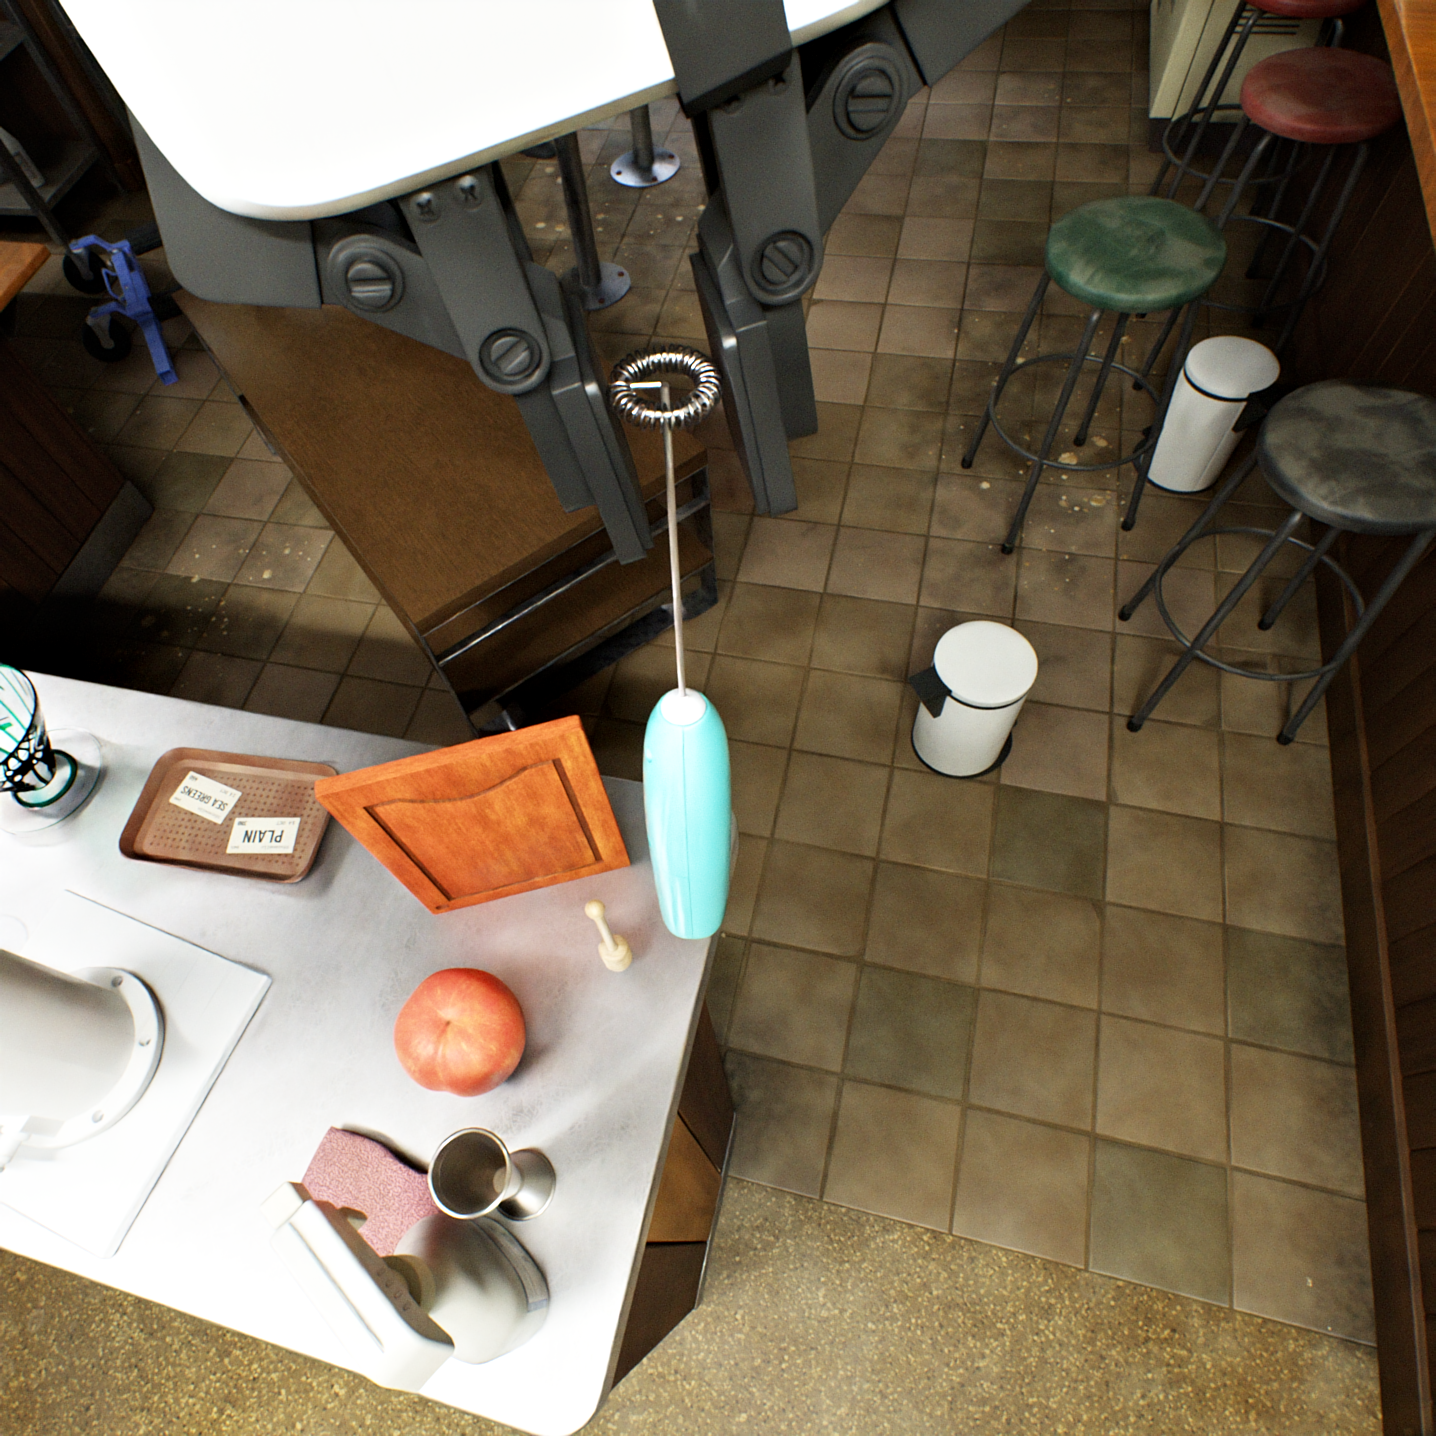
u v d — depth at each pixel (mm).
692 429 2244
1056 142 2646
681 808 243
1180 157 2546
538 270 144
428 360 1790
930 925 1599
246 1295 568
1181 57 2350
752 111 113
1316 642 1775
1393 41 1172
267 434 2167
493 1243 507
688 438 1607
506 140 106
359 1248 380
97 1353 1424
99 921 691
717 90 105
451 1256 455
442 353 1796
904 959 1576
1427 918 1326
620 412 152
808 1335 1331
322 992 657
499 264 124
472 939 663
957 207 2548
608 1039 619
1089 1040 1479
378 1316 358
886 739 1780
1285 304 1880
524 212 2770
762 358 139
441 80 99
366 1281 364
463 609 1522
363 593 2110
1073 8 2982
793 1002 1563
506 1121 601
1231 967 1507
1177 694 1756
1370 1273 1289
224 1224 590
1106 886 1596
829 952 1598
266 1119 618
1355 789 1555
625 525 161
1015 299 2341
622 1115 595
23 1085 550
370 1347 354
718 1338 1342
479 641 1604
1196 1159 1383
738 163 118
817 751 1785
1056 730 1749
